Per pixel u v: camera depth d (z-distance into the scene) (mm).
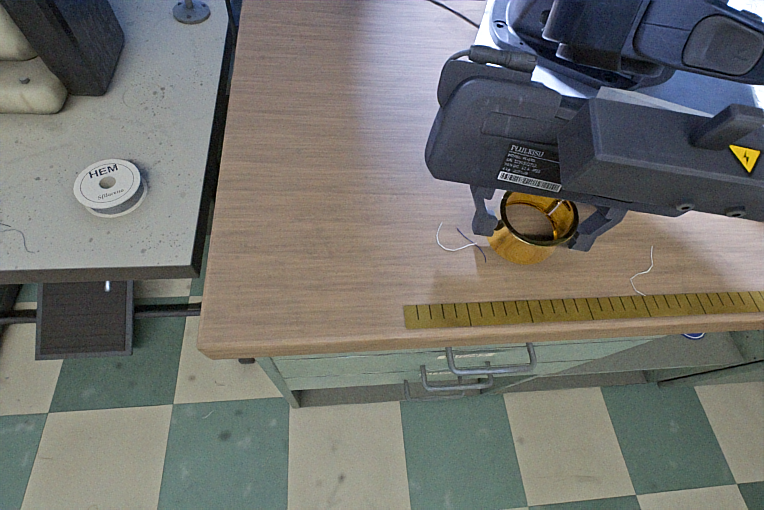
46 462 963
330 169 359
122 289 1032
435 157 278
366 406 1094
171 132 539
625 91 230
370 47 450
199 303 1189
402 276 314
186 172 509
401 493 1002
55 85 514
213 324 282
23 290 1158
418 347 320
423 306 302
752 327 350
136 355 1101
